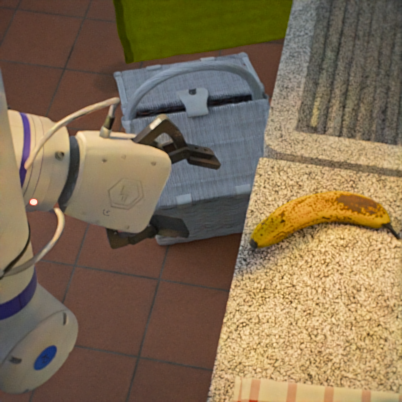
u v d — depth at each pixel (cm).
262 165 124.9
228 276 219.7
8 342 89.7
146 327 212.3
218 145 214.0
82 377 205.5
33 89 255.1
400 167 125.6
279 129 129.8
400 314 111.6
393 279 114.4
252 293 113.6
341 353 108.8
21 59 261.8
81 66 259.7
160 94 220.8
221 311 214.3
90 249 224.8
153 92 222.2
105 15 271.3
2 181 76.8
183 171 211.3
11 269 84.3
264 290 113.9
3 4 274.8
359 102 143.7
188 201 209.2
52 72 258.6
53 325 91.4
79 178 99.3
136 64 259.8
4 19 271.2
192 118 214.8
